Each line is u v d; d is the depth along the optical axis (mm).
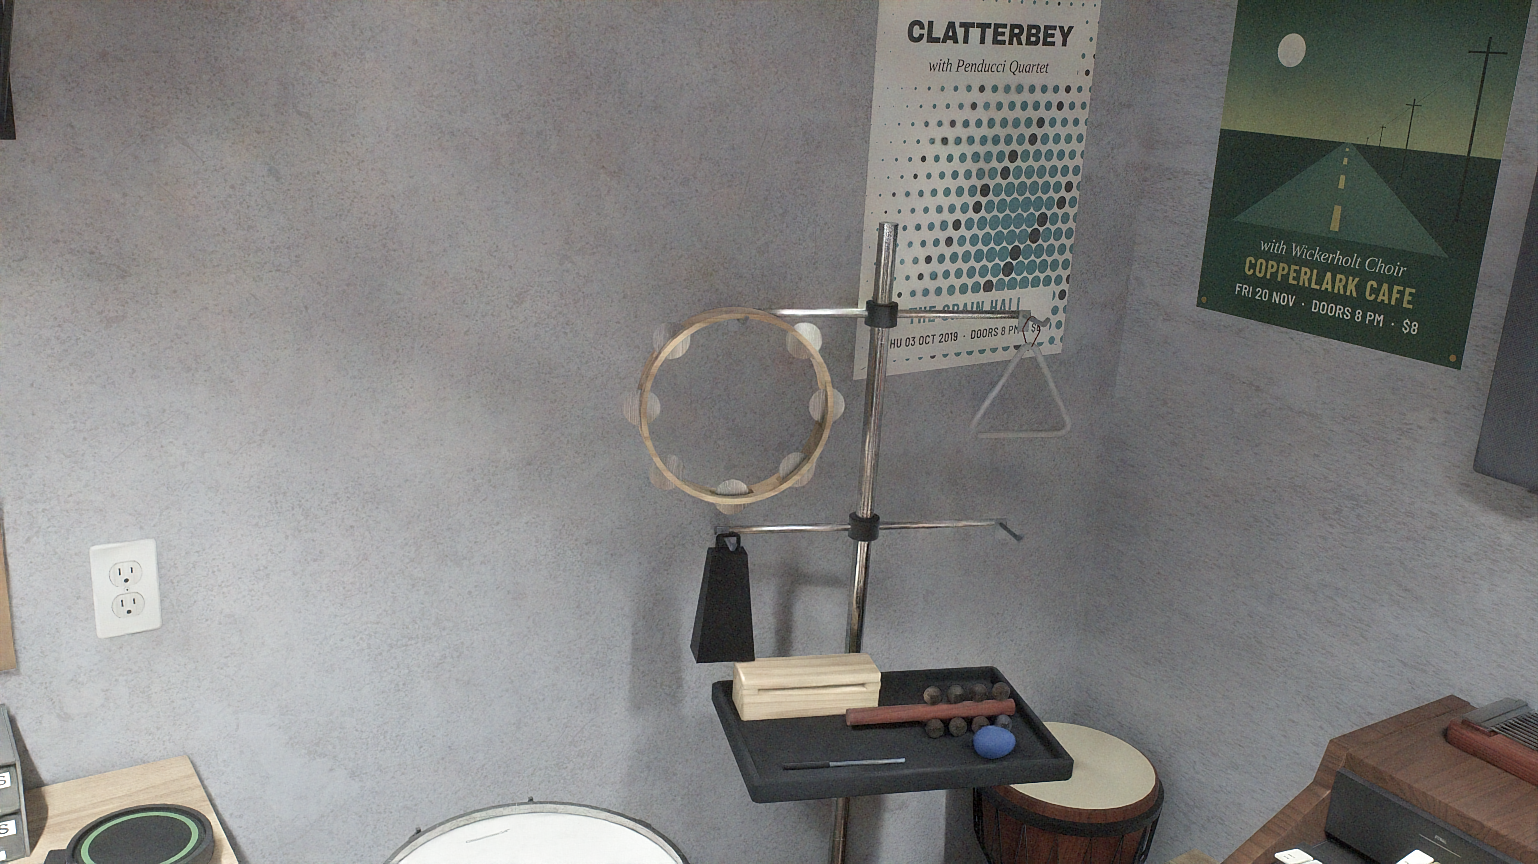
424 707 1875
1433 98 1903
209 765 1733
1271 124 2121
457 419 1785
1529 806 1662
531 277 1786
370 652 1809
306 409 1675
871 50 1973
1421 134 1924
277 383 1647
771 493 1822
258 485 1668
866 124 2003
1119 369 2435
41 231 1468
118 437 1567
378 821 1885
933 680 2000
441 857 1671
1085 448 2449
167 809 1520
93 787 1615
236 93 1534
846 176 2010
